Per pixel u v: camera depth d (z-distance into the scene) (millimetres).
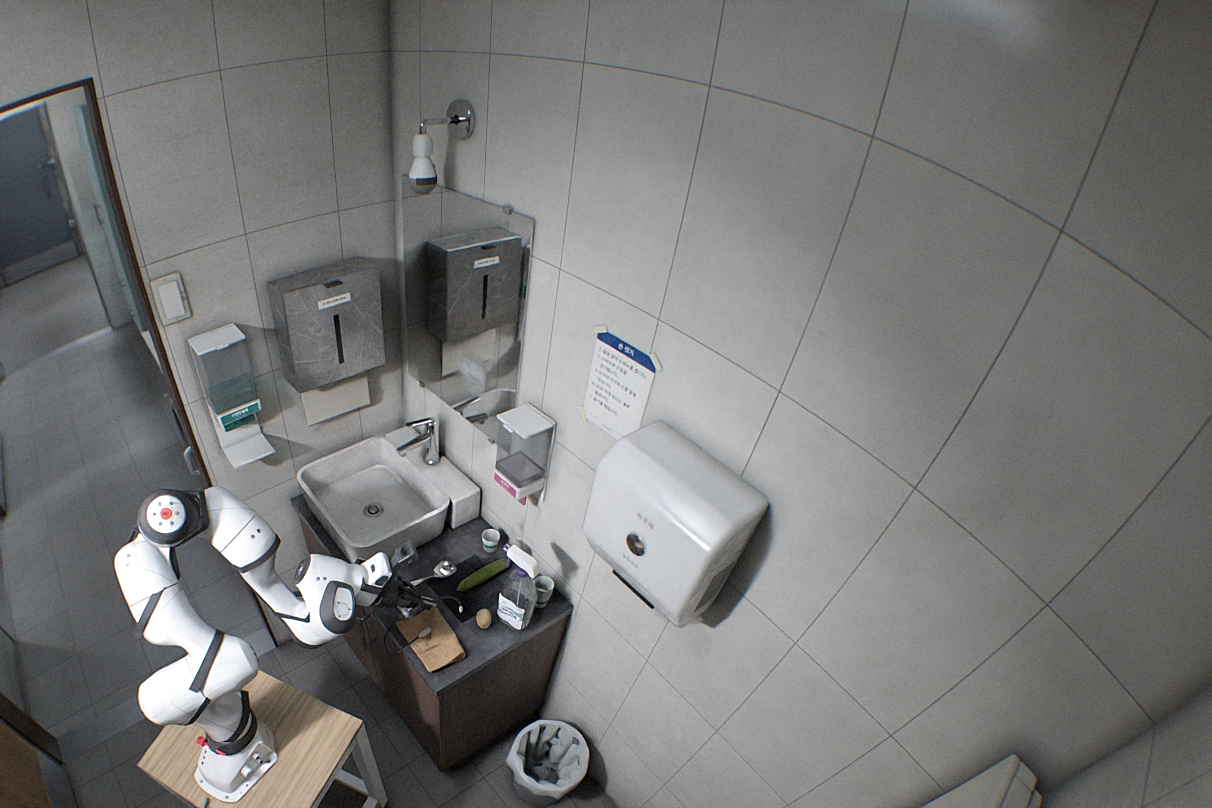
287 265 1295
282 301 1263
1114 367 353
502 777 2020
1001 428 510
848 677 890
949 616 677
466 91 926
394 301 1563
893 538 715
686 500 891
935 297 509
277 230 1212
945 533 638
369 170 1226
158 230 1042
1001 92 302
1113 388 363
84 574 2553
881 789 906
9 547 2660
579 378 1136
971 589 630
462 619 1548
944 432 582
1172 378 295
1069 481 454
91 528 2747
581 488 1312
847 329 633
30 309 4741
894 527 707
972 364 509
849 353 649
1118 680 455
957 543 626
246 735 1209
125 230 992
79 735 2036
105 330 4228
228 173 1041
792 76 485
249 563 1092
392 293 1540
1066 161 289
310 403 1598
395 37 968
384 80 1062
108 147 845
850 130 475
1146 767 382
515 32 752
